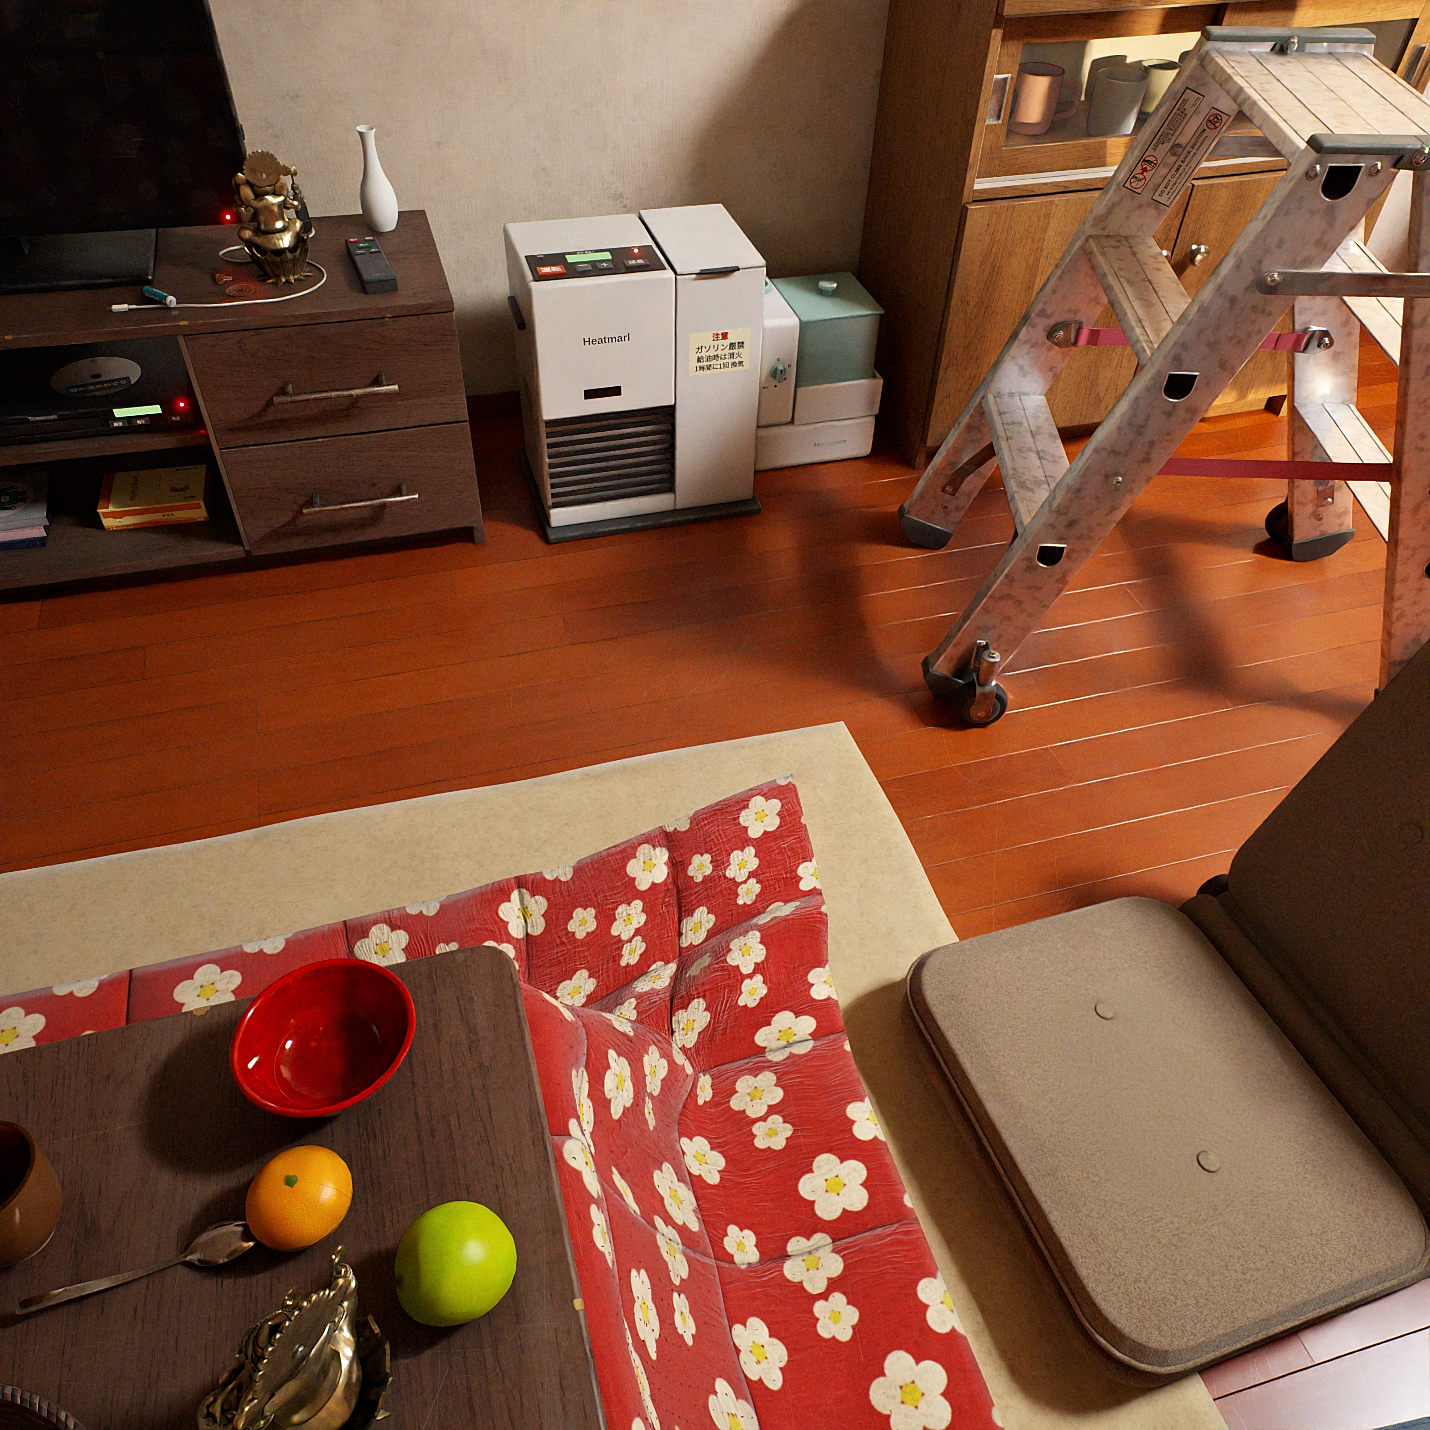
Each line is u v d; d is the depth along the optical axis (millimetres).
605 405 1834
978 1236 1139
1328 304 1674
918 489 1908
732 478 1999
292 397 1623
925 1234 1141
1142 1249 1045
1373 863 1217
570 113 1923
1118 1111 1140
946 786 1581
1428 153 1163
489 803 1518
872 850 1481
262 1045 807
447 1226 693
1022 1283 1108
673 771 1569
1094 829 1534
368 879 1425
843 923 1399
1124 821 1546
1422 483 1424
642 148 1993
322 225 1800
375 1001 837
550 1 1810
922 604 1868
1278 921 1308
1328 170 1234
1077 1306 1026
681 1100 1167
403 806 1510
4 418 1627
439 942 1338
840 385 2054
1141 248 1579
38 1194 706
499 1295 697
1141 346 1380
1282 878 1305
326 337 1623
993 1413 1015
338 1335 650
